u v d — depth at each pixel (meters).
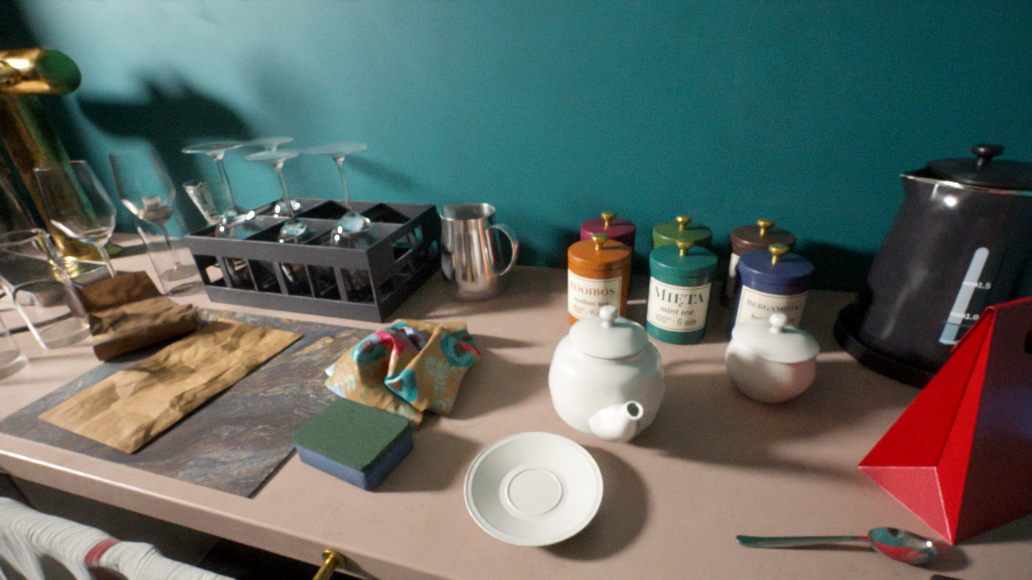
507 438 0.444
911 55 0.566
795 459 0.430
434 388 0.495
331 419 0.456
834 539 0.348
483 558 0.358
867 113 0.604
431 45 0.717
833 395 0.504
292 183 0.907
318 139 0.847
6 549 0.433
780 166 0.659
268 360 0.603
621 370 0.422
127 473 0.447
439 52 0.718
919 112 0.588
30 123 0.832
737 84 0.629
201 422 0.503
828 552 0.351
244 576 0.762
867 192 0.644
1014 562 0.339
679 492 0.403
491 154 0.769
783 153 0.651
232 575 0.765
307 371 0.578
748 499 0.394
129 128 0.959
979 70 0.555
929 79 0.571
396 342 0.504
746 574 0.339
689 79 0.642
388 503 0.405
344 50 0.759
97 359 0.625
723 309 0.676
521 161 0.760
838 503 0.387
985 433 0.329
